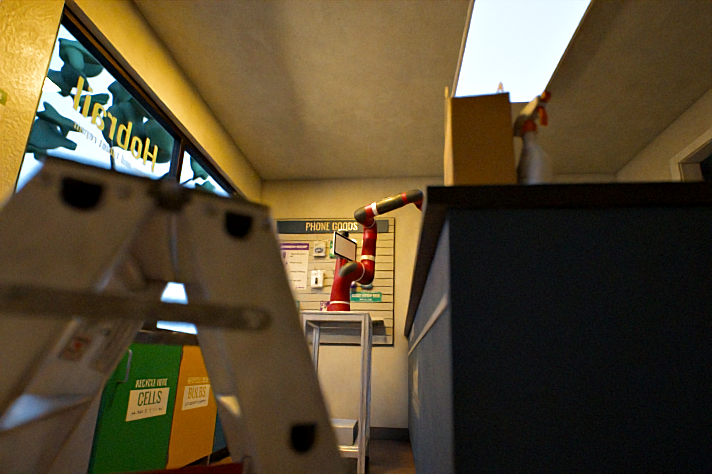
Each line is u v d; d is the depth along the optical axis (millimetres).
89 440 1239
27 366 276
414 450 1768
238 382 347
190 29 1943
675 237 583
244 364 353
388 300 3113
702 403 526
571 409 539
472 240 612
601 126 2616
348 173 3342
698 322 551
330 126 2695
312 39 1982
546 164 669
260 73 2223
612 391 540
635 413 531
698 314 554
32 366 279
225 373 698
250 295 368
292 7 1808
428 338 998
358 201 3370
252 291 370
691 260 573
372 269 2419
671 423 524
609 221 599
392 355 3024
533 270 591
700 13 1783
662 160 2652
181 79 2198
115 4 1686
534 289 584
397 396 2946
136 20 1821
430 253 884
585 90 2287
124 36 1742
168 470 622
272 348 369
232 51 2072
